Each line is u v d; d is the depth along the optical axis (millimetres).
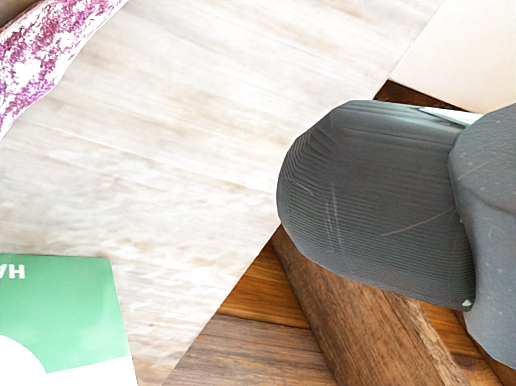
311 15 214
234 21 209
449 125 81
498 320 76
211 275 275
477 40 748
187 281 274
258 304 1008
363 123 85
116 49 204
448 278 76
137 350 292
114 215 243
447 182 75
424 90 778
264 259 1116
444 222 74
